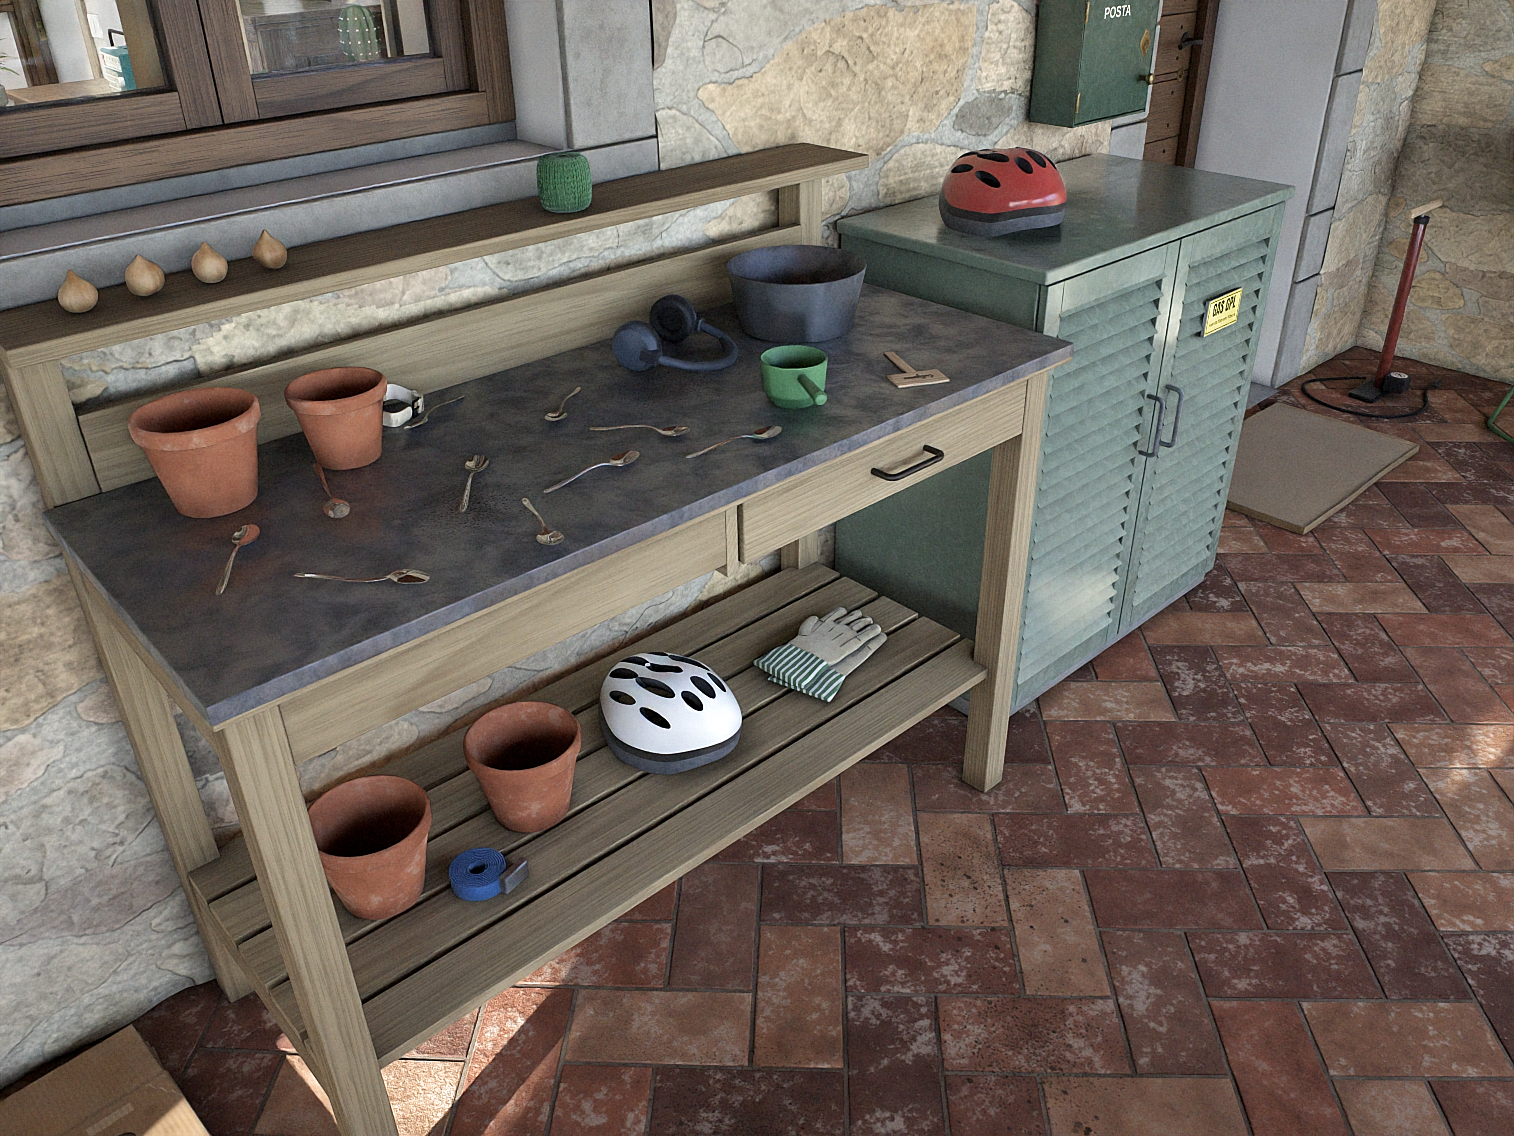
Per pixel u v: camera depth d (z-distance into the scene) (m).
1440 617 2.733
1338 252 3.886
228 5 1.556
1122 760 2.319
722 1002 1.834
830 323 1.819
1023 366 1.740
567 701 2.045
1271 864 2.064
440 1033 1.791
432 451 1.508
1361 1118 1.635
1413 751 2.319
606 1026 1.799
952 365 1.739
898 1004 1.825
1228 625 2.719
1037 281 1.921
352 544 1.300
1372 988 1.828
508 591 1.234
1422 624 2.709
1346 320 4.149
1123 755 2.331
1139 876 2.047
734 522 1.488
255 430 1.361
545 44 1.751
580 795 1.835
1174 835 2.132
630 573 1.396
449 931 1.600
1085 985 1.848
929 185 2.365
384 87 1.740
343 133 1.697
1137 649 2.644
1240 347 2.525
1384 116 3.755
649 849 1.731
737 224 2.063
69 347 1.254
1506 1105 1.644
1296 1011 1.795
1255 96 3.643
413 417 1.601
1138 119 2.797
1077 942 1.924
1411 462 3.447
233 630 1.154
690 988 1.861
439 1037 1.784
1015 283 1.973
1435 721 2.400
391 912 1.615
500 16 1.794
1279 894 2.003
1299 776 2.263
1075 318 2.036
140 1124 1.605
